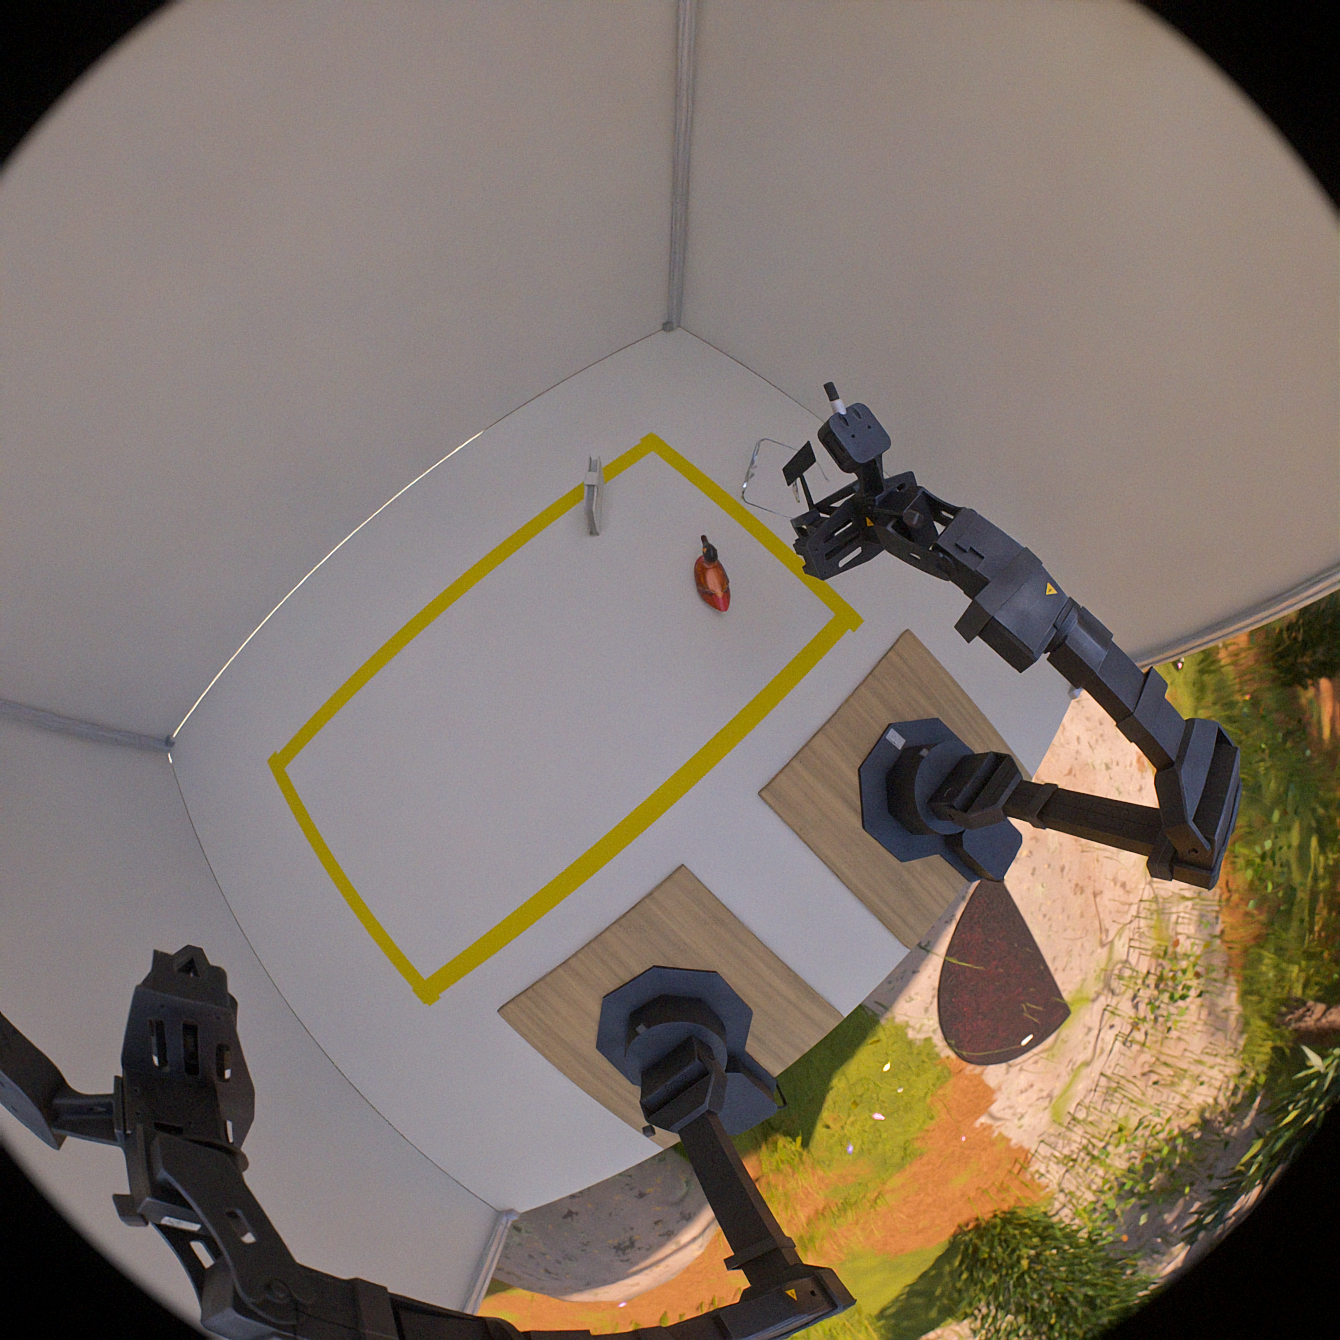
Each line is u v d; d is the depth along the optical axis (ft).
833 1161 3.102
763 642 2.129
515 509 2.335
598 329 2.438
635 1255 1.790
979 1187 2.396
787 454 2.454
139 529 1.122
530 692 2.057
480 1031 1.587
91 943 0.634
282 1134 0.789
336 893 1.751
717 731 2.012
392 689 2.054
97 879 0.871
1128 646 1.590
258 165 0.499
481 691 2.056
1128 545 1.331
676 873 1.788
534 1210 2.109
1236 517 0.730
